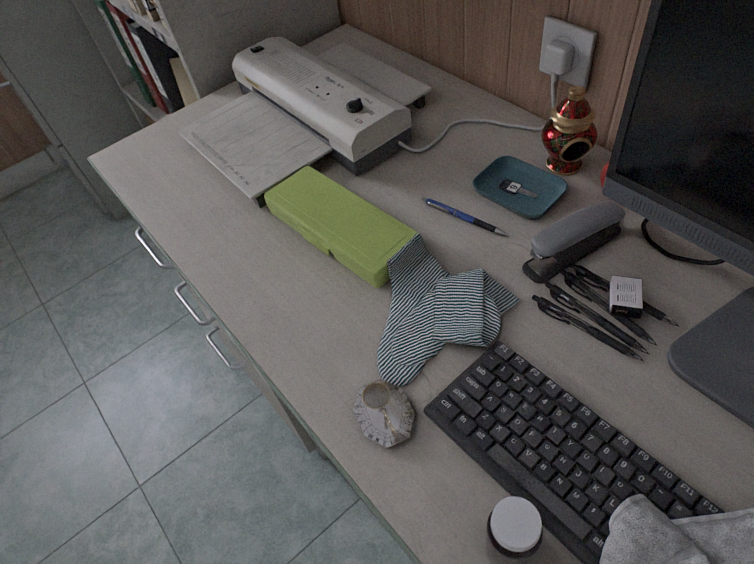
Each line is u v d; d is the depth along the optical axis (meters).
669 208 0.570
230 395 1.498
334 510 1.273
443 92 0.976
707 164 0.510
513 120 0.901
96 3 1.419
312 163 0.894
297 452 1.373
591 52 0.748
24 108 2.063
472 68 0.966
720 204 0.523
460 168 0.843
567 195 0.779
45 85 1.621
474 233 0.755
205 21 1.005
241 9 1.037
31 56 1.558
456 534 0.518
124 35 1.433
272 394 1.104
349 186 0.848
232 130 0.920
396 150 0.877
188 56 1.020
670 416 0.563
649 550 0.452
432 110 0.946
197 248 0.802
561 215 0.756
